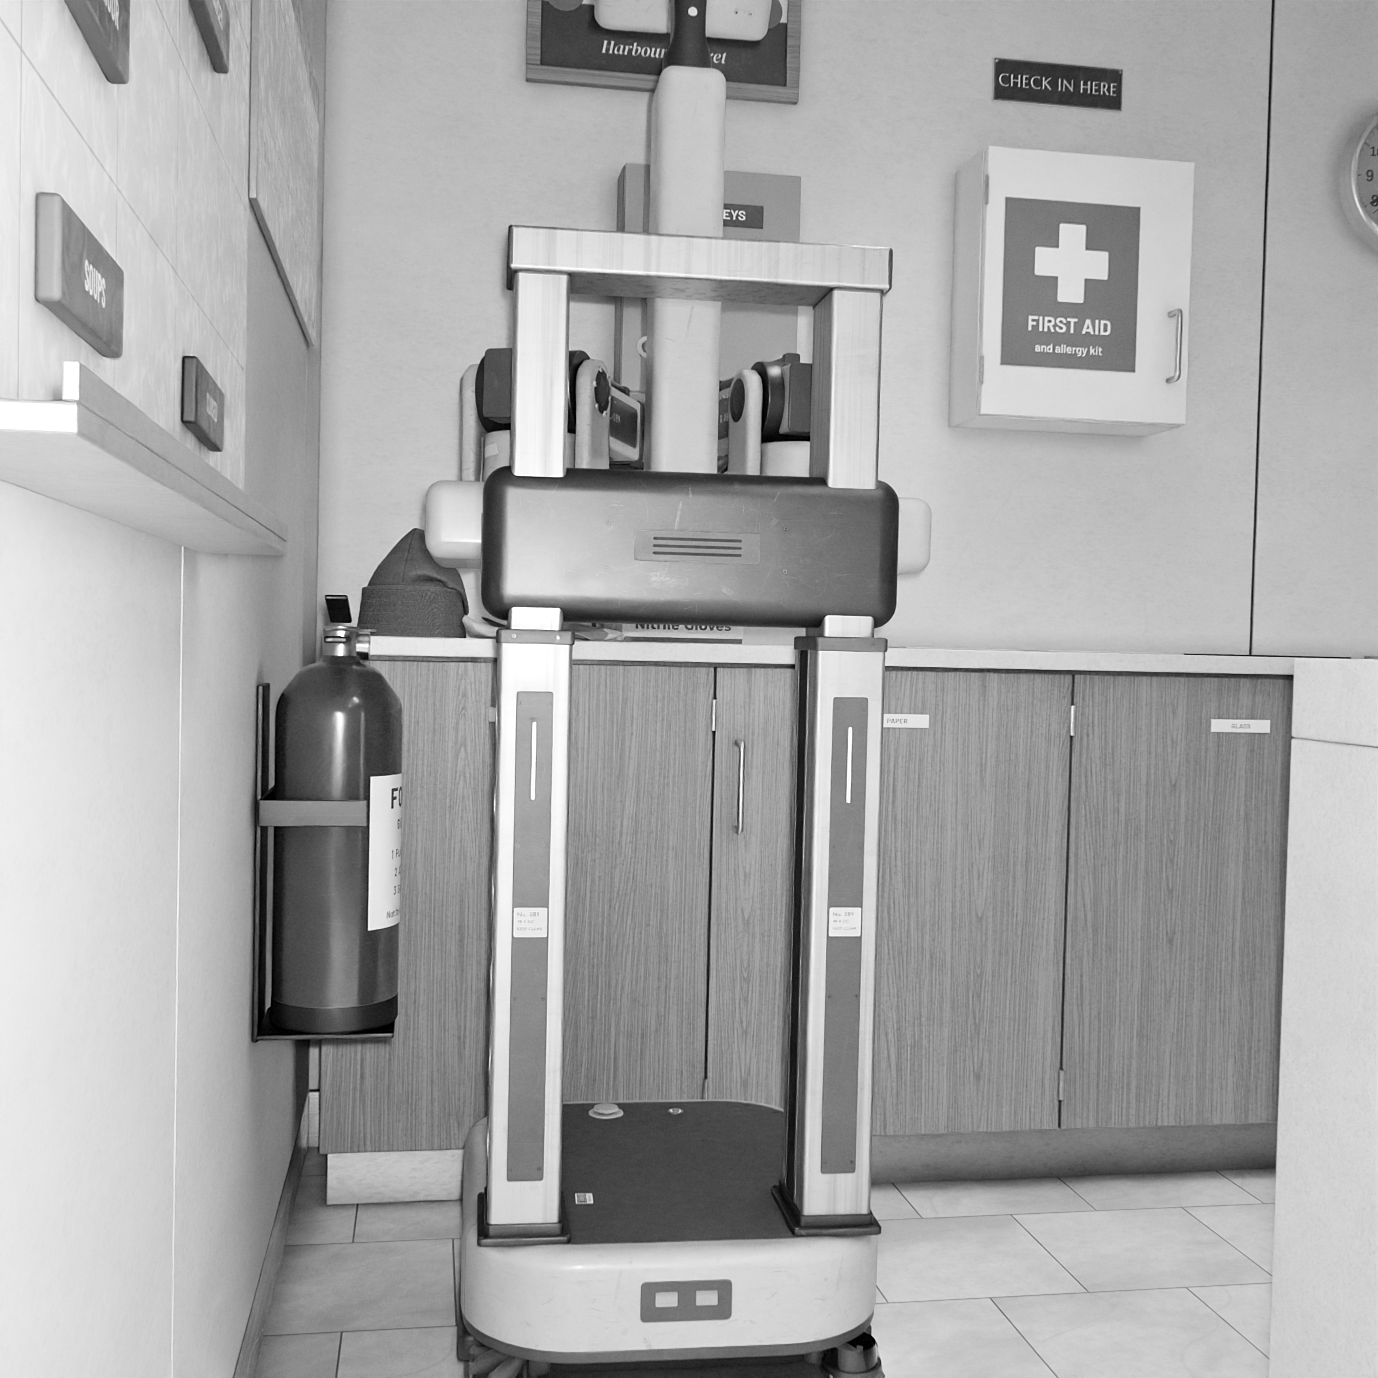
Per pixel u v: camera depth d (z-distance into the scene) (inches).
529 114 107.82
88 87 31.62
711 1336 65.15
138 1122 42.49
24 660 29.60
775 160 110.93
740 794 96.02
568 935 96.03
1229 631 118.26
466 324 107.58
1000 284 107.18
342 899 69.46
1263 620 118.71
